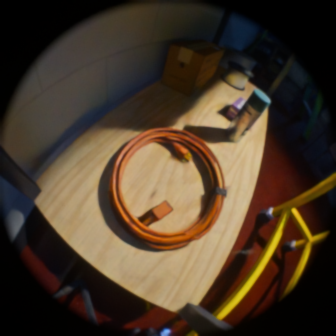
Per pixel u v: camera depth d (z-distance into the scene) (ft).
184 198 1.256
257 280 1.601
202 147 1.420
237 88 2.408
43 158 1.137
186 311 0.736
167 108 1.717
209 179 1.387
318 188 1.075
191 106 1.827
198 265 1.015
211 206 1.173
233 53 2.626
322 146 4.545
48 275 1.125
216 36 2.287
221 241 1.137
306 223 2.262
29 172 1.015
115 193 1.044
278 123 3.697
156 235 0.994
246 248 1.845
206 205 1.233
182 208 1.214
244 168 1.541
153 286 0.881
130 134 1.443
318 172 3.310
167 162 1.380
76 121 1.324
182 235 1.026
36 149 0.996
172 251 1.040
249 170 1.546
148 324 1.123
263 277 1.630
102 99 1.475
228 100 2.125
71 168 1.164
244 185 1.440
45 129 0.993
